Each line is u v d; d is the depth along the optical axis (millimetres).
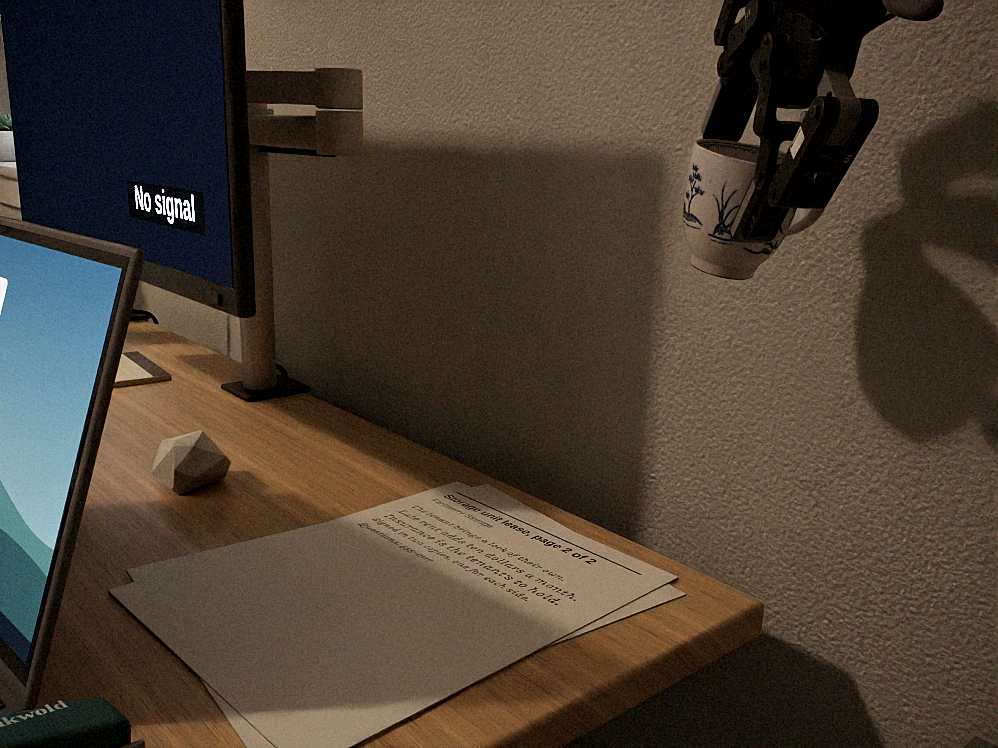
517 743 436
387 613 534
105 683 463
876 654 566
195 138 638
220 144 610
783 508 602
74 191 858
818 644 597
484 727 438
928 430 521
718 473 638
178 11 629
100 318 429
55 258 472
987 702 518
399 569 587
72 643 498
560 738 458
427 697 456
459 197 809
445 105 804
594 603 552
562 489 763
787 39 401
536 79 715
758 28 424
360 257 945
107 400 420
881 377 537
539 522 665
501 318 790
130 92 717
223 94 596
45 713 359
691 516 662
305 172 1004
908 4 325
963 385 502
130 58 706
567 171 705
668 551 684
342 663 483
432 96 816
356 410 997
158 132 686
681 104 615
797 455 588
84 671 473
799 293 570
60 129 863
